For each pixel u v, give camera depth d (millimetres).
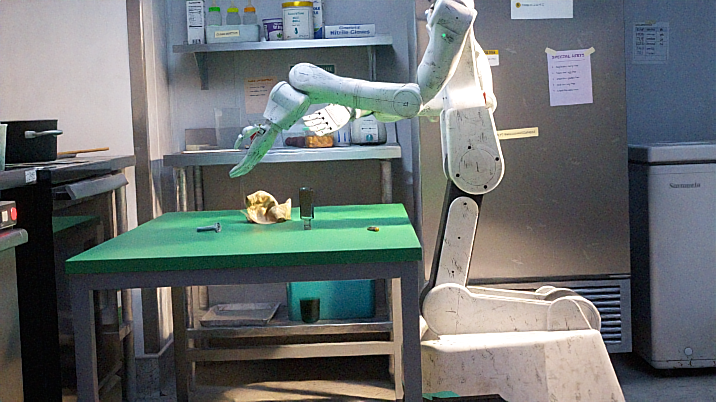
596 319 3467
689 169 4404
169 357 4727
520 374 3314
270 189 5053
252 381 4698
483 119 3417
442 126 3567
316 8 4894
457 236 3470
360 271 2802
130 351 4416
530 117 4268
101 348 3652
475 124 3417
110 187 3541
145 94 4441
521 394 3308
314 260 2790
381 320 4561
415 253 2788
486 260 4303
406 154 5040
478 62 3737
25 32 4416
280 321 4630
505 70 4257
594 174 4281
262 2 5000
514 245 4299
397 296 4196
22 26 4415
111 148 4444
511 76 4258
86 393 2825
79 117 4437
